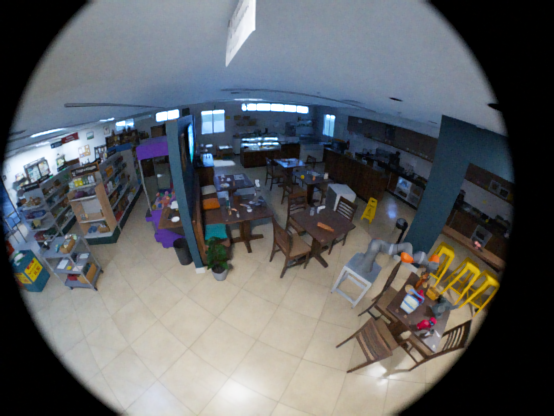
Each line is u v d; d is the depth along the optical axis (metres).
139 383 0.825
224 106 7.897
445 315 0.799
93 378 0.618
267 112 8.700
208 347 1.466
